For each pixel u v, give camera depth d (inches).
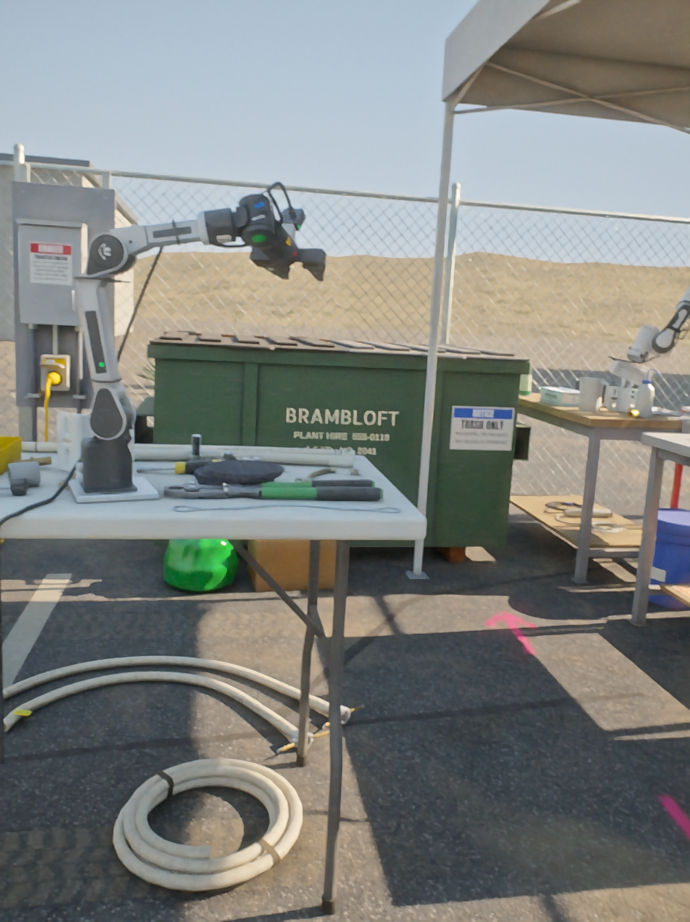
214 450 68.46
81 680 93.51
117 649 102.46
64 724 83.56
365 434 139.23
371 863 64.82
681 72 132.72
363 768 78.44
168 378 131.66
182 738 82.07
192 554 122.65
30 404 161.29
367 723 87.18
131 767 76.44
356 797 73.63
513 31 95.69
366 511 53.91
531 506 167.99
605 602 130.45
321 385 136.38
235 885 61.49
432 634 113.09
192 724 84.98
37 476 55.20
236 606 119.69
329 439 138.27
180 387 132.26
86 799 71.13
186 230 51.77
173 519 50.42
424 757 81.03
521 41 125.33
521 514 188.57
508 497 146.10
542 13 89.28
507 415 143.28
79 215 156.77
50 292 152.99
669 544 127.32
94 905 58.65
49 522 49.06
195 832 67.46
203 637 107.70
